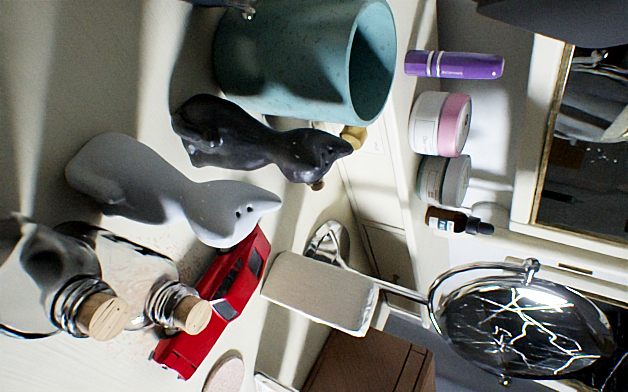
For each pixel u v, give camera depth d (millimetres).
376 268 664
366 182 493
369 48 303
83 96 221
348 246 533
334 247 490
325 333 564
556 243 533
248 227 192
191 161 291
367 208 537
